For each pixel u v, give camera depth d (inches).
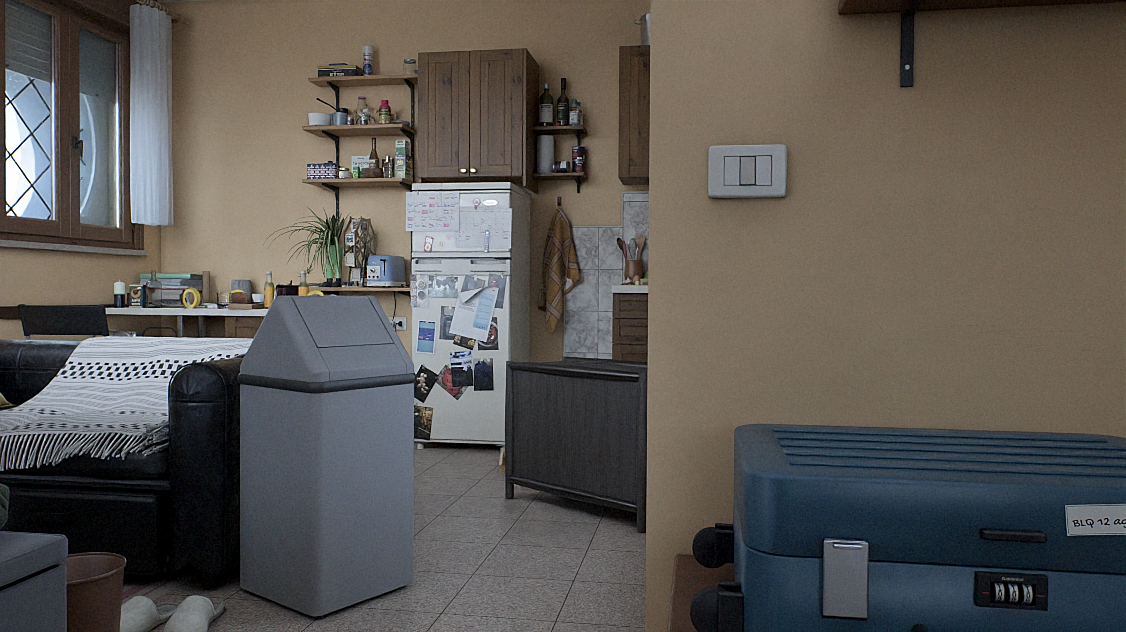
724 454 50.62
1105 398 47.17
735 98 50.11
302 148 206.18
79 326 158.09
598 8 193.85
